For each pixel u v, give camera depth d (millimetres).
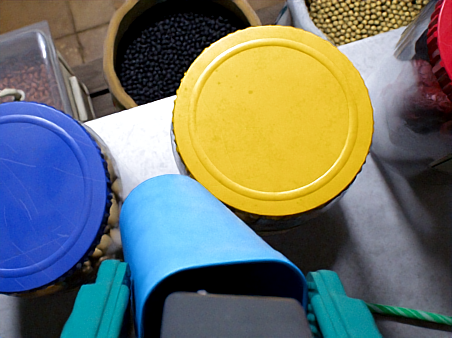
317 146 316
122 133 508
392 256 461
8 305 488
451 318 441
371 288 457
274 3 1403
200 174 320
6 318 486
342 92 321
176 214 248
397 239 463
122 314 192
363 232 467
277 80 326
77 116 939
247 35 334
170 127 504
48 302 484
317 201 310
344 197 475
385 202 470
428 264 456
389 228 465
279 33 332
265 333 121
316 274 218
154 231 239
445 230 460
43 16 1468
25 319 484
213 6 914
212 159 321
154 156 500
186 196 267
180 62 906
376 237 465
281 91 325
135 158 502
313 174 313
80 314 188
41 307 484
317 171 313
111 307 193
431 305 450
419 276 455
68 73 987
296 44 329
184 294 137
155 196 271
